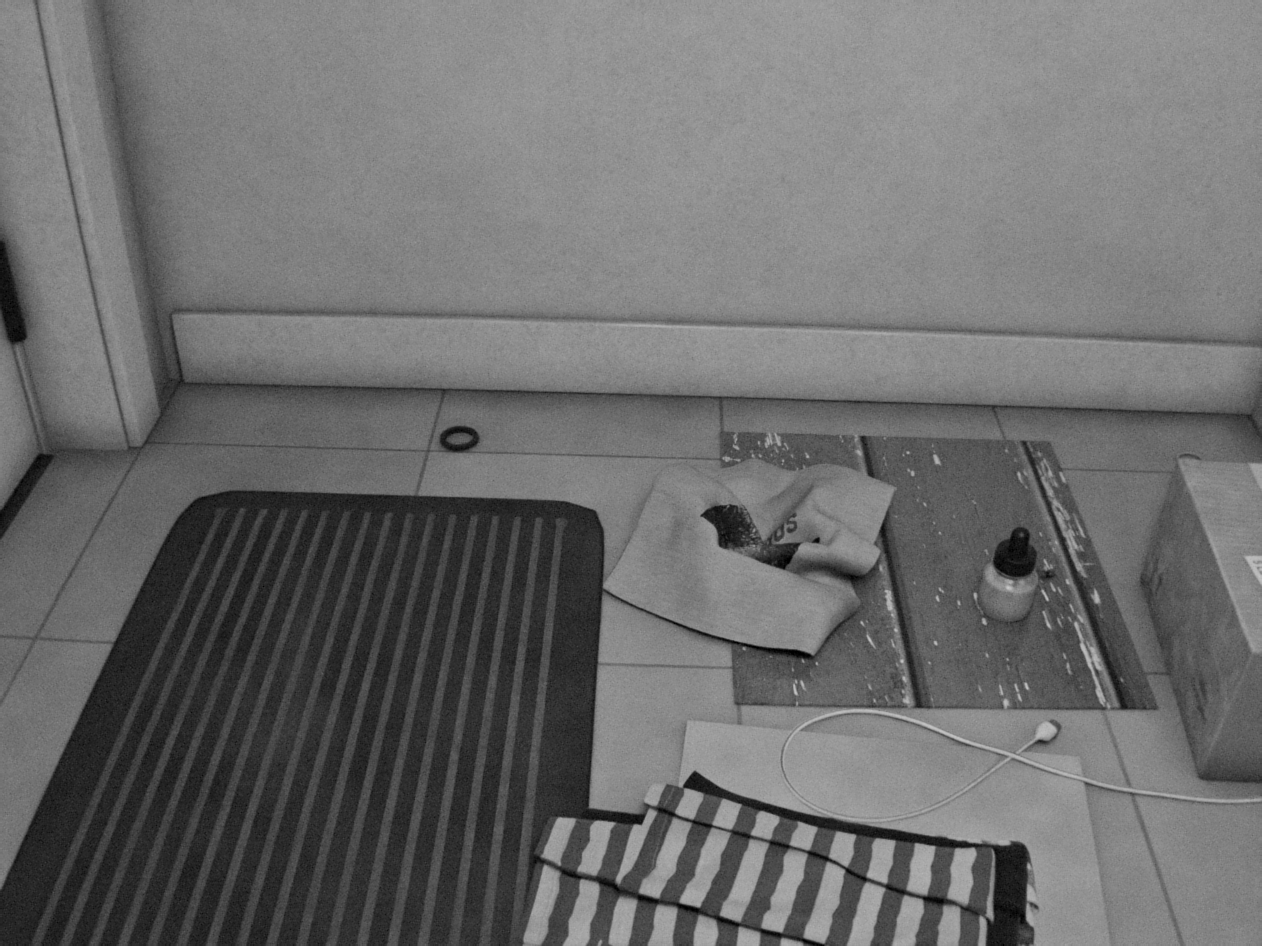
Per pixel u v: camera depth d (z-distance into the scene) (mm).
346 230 1329
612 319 1385
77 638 1081
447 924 857
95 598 1125
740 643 1098
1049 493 1287
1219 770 968
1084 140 1255
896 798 957
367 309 1382
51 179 1143
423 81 1236
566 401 1412
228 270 1357
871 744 1003
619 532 1224
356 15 1199
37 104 1100
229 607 1117
